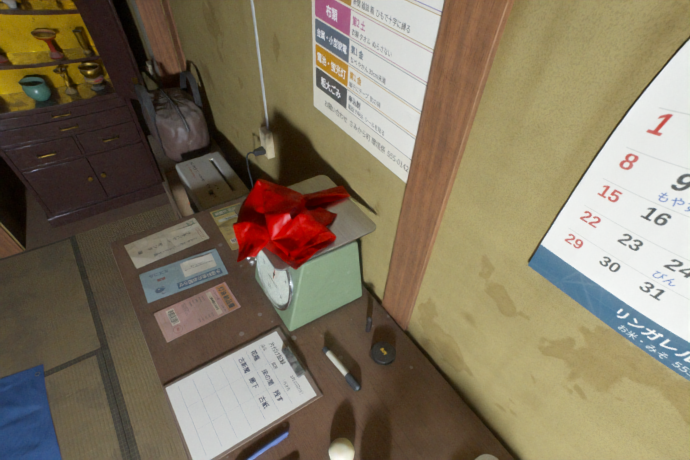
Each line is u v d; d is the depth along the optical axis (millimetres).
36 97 1961
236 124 1637
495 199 618
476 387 881
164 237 1279
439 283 837
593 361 587
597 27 428
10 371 1787
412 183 760
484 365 821
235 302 1108
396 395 930
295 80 1032
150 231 1298
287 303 971
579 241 523
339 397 929
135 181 2432
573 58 452
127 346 1854
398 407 912
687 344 475
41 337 1894
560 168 509
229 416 901
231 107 1601
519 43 494
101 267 2168
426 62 625
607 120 446
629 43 413
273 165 1447
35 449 1572
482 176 622
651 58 405
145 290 1141
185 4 1572
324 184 1000
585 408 638
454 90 588
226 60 1426
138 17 1865
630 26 410
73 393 1714
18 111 1929
